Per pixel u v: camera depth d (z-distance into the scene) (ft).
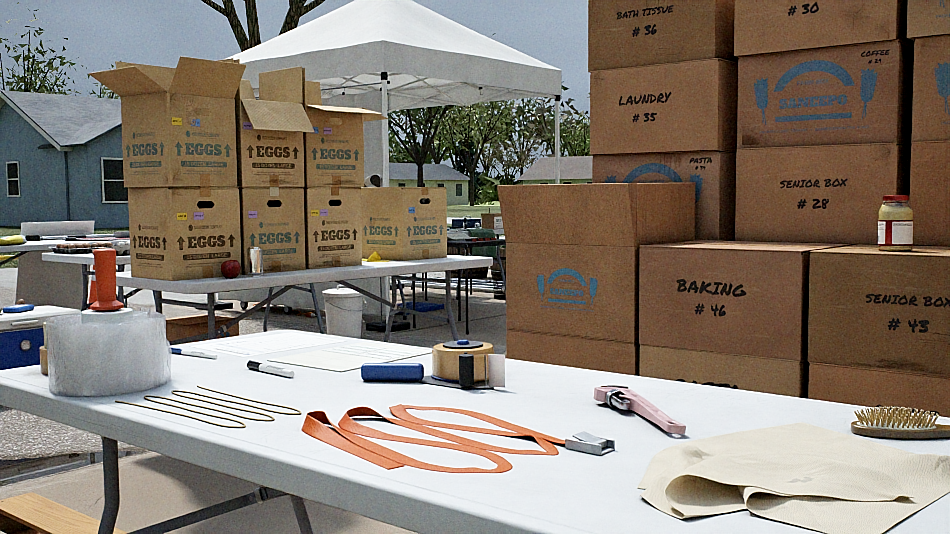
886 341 8.011
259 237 13.383
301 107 13.757
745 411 4.732
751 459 3.672
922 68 9.018
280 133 13.553
